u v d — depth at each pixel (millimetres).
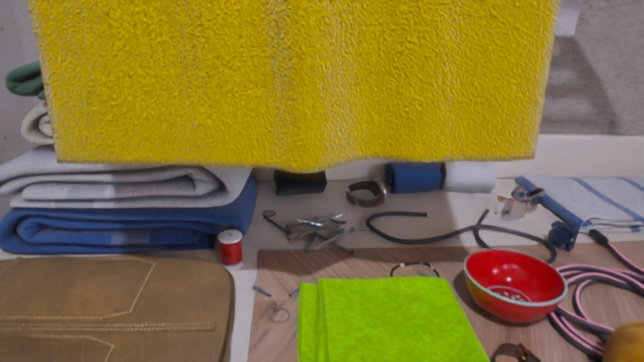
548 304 370
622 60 735
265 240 559
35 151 504
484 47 293
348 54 287
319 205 666
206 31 272
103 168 467
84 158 308
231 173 486
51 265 413
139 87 288
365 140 321
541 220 632
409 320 401
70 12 265
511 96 303
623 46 724
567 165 791
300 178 679
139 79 285
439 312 413
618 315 418
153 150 308
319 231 585
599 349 364
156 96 293
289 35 266
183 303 387
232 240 474
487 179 699
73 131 298
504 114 308
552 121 775
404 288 445
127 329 349
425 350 365
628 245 555
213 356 330
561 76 740
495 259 460
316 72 274
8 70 666
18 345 314
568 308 431
